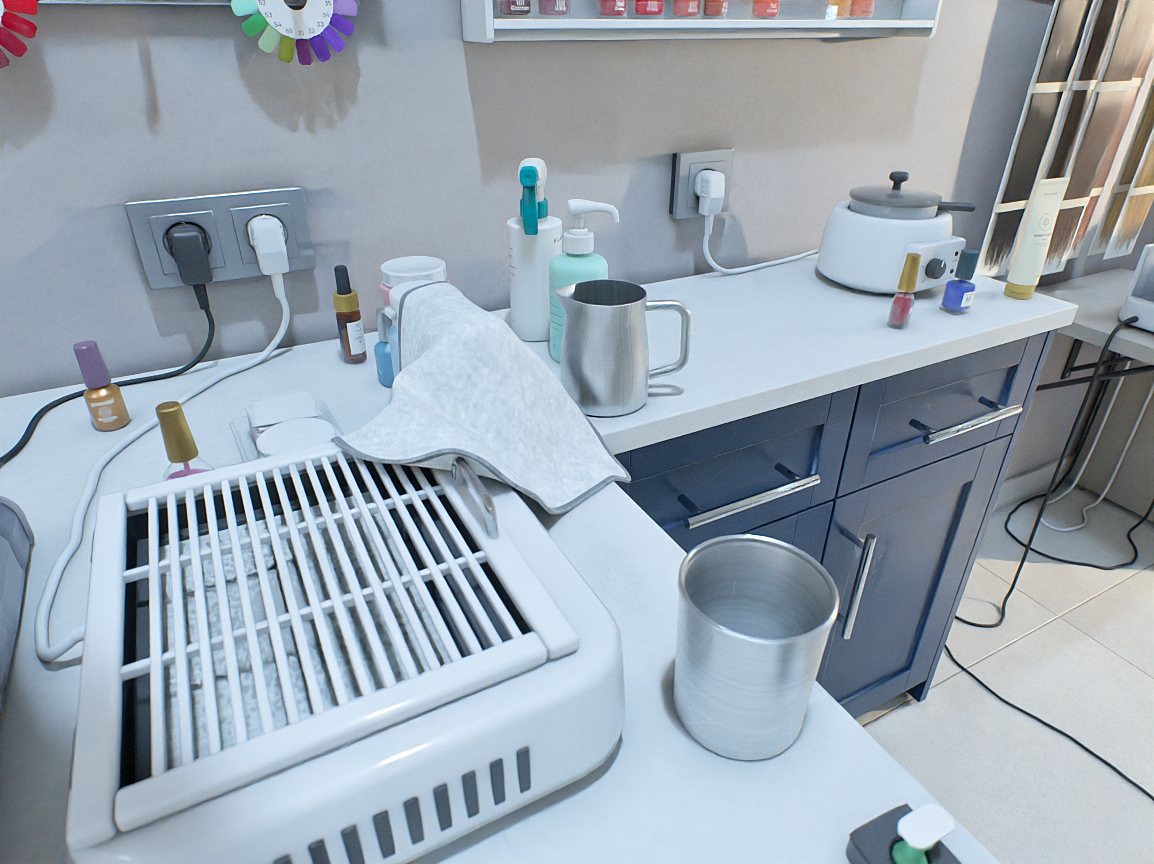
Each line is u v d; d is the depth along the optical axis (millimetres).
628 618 434
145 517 415
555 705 302
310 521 389
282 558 363
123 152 655
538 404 565
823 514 868
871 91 1036
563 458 569
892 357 775
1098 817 1111
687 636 336
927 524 1017
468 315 546
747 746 344
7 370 687
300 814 259
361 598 338
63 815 326
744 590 382
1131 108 1266
